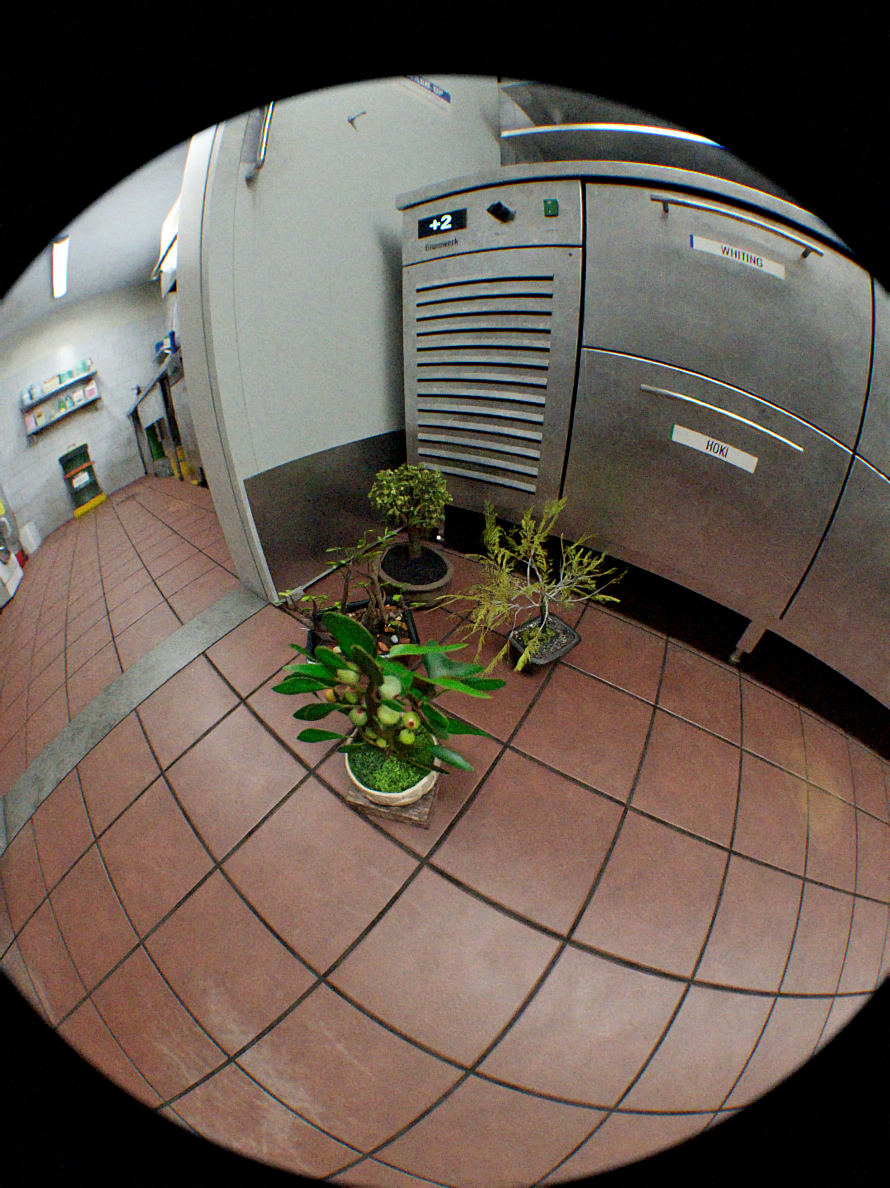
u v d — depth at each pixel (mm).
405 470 577
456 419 578
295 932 260
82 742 383
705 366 278
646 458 427
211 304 253
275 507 570
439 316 444
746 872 267
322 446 594
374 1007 202
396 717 275
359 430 650
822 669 536
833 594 303
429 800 364
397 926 281
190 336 316
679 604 719
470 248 319
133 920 201
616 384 381
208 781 391
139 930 194
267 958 227
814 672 531
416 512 566
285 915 274
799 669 543
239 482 481
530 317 376
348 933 269
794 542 326
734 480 352
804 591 345
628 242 201
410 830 372
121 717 445
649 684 538
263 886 296
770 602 402
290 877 312
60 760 338
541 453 531
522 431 523
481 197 227
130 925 193
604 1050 138
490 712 505
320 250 310
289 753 442
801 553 324
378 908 296
